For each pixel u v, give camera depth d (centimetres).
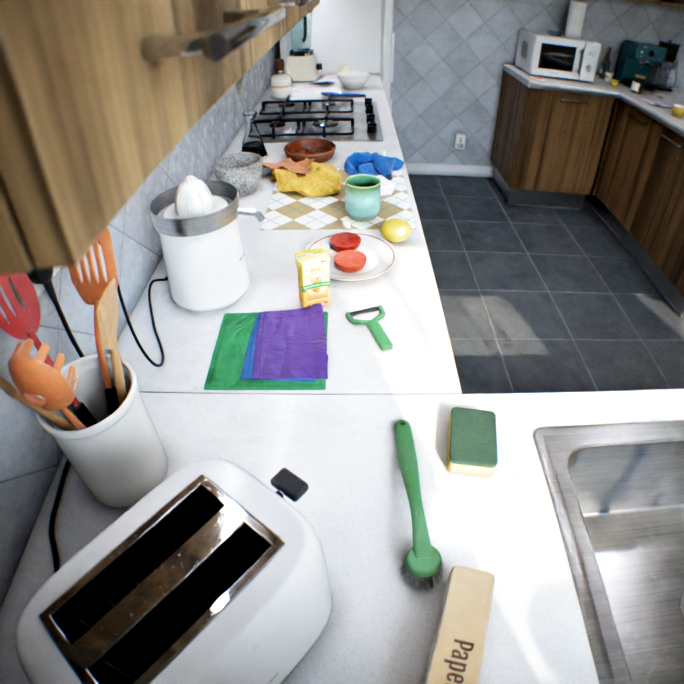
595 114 278.2
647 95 268.5
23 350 36.8
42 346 37.7
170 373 77.7
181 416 70.9
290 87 212.2
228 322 87.4
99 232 16.2
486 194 345.6
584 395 73.7
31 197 13.0
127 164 18.1
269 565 35.2
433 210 322.9
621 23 283.4
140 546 36.9
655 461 69.3
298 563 35.5
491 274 264.1
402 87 324.7
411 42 302.6
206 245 81.0
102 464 52.1
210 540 36.6
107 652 29.4
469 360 212.3
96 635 30.1
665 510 77.2
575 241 295.7
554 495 59.9
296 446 67.0
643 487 73.7
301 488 43.6
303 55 234.8
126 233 86.7
